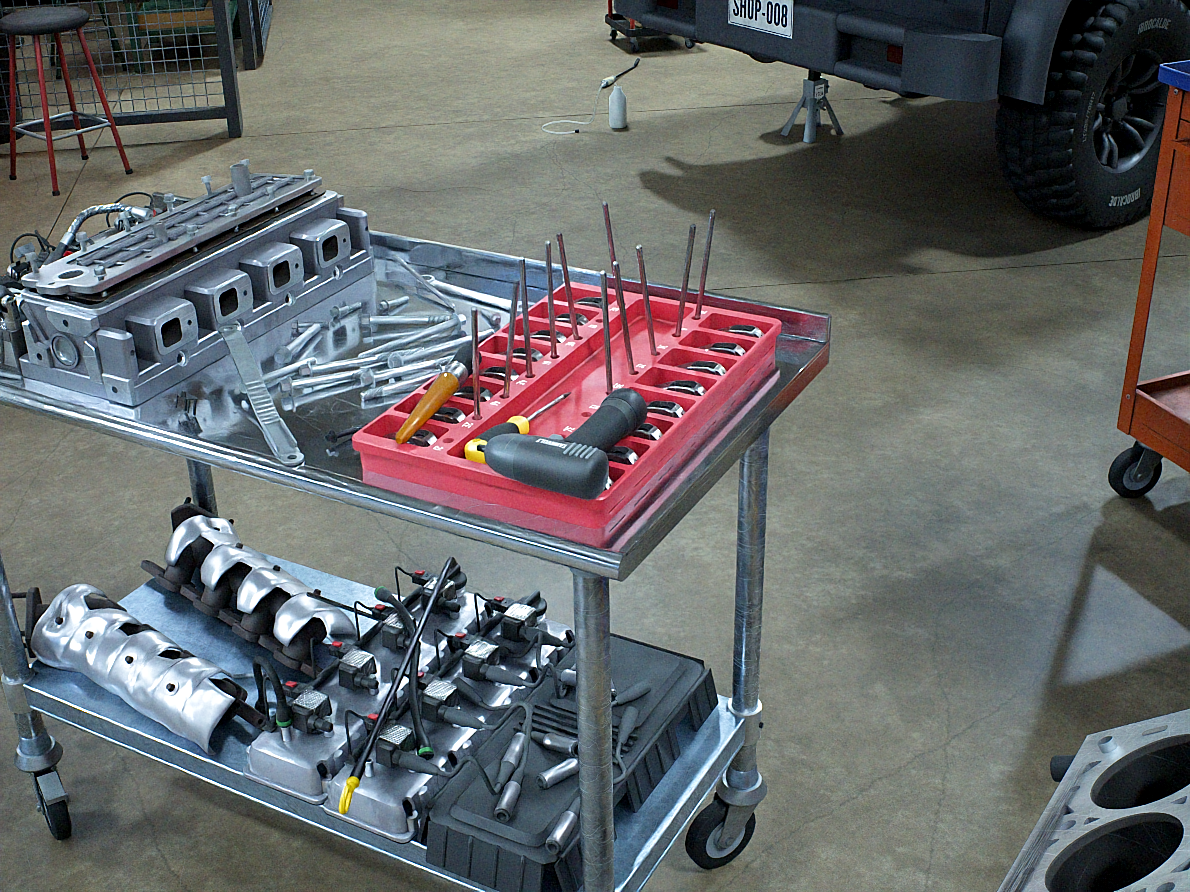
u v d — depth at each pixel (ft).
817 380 13.060
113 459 12.035
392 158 19.040
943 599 10.041
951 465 11.669
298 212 7.138
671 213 16.967
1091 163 15.440
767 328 6.528
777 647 9.603
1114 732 3.918
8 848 8.079
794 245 15.993
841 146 19.118
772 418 6.202
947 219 16.634
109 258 6.534
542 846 6.362
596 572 5.179
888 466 11.676
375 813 6.717
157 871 7.915
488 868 6.415
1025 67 14.391
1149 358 13.332
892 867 7.843
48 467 11.937
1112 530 10.767
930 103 20.853
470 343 6.683
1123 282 14.923
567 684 7.192
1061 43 14.954
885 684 9.235
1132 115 16.338
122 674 7.464
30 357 6.410
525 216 16.976
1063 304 14.451
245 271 6.843
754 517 6.909
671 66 22.936
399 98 21.613
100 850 8.060
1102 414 12.384
